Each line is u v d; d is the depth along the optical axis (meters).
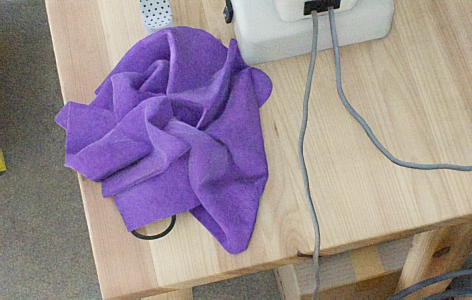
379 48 1.270
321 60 1.264
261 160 1.198
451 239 1.395
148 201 1.167
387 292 1.782
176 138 1.155
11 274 1.946
